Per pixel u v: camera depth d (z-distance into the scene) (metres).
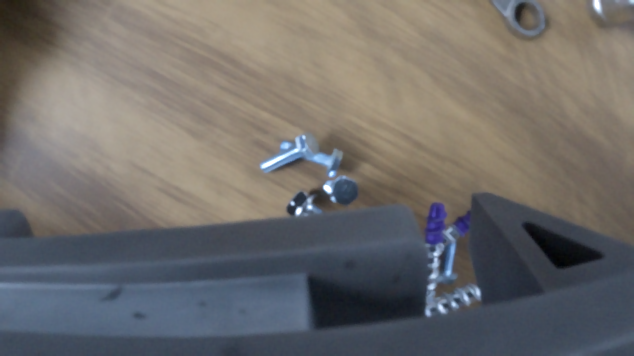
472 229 0.100
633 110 0.153
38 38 0.150
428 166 0.156
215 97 0.153
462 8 0.149
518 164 0.156
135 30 0.150
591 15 0.146
